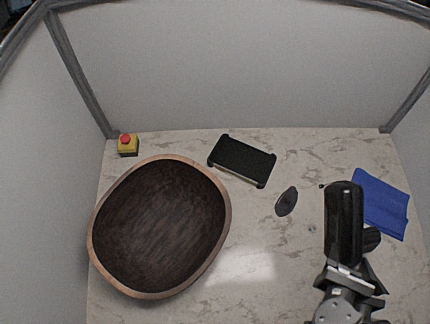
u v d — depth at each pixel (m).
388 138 1.005
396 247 0.779
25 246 0.455
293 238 0.809
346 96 0.852
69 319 0.578
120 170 0.924
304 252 0.787
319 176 0.916
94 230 0.648
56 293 0.545
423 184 0.805
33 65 0.489
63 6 0.502
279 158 0.950
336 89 0.822
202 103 0.878
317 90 0.829
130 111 0.890
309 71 0.753
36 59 0.498
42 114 0.546
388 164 0.942
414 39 0.596
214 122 0.975
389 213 0.827
